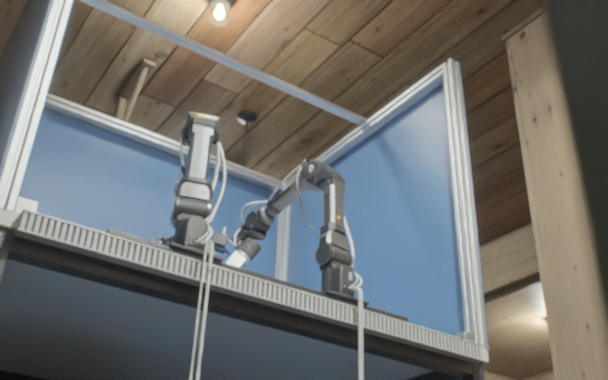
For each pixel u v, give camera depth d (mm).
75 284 1554
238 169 3065
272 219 2117
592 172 272
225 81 3374
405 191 2459
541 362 6527
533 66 2464
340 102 3475
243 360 1984
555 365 2002
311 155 3902
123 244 1410
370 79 3315
